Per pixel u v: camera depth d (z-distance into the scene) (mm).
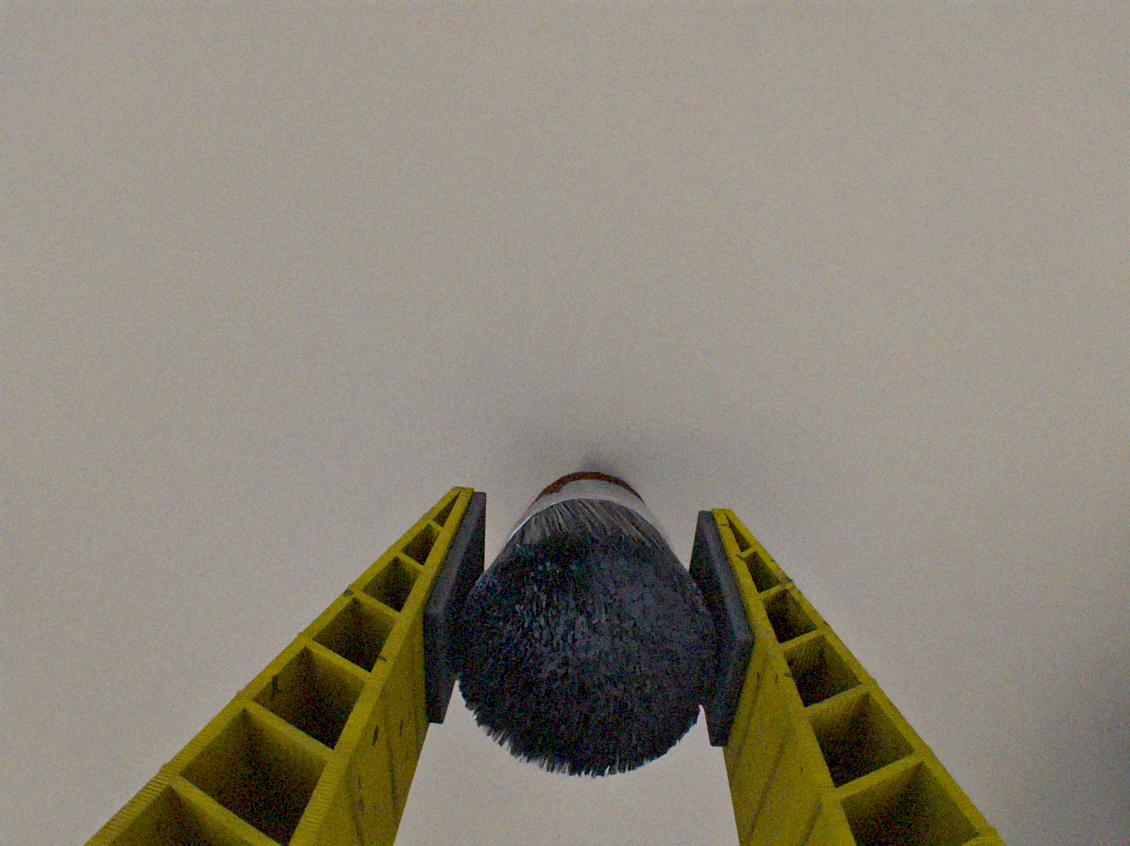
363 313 183
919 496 177
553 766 76
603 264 181
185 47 187
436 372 183
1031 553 175
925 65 177
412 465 183
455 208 182
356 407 183
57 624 188
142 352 187
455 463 182
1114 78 173
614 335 181
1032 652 175
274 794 52
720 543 88
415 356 183
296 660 57
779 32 179
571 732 75
